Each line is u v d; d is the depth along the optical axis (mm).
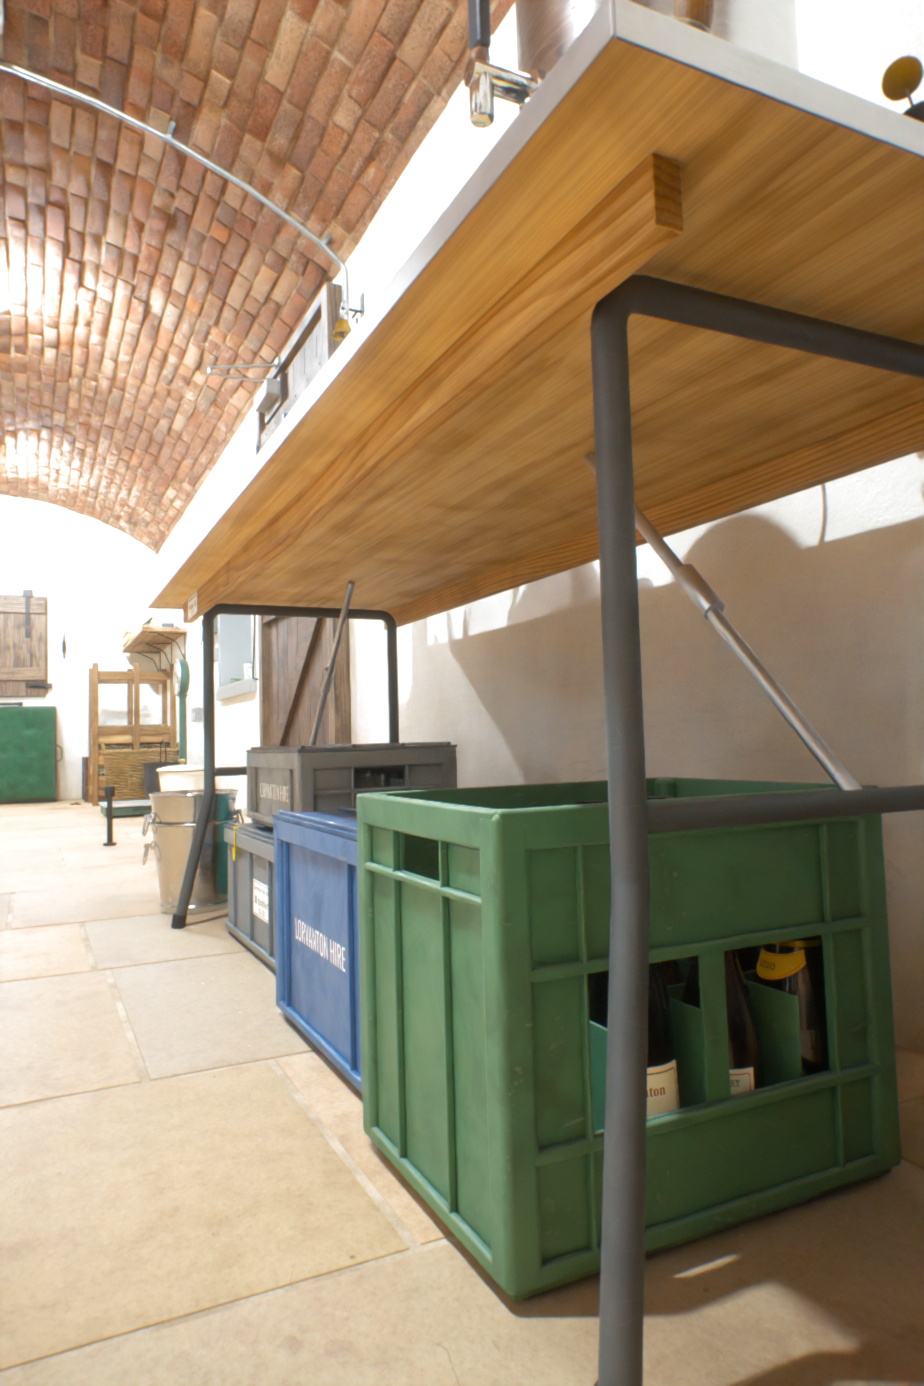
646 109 466
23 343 4408
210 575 1701
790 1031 754
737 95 457
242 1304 631
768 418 931
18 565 7046
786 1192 714
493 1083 623
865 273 640
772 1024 773
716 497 1158
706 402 881
